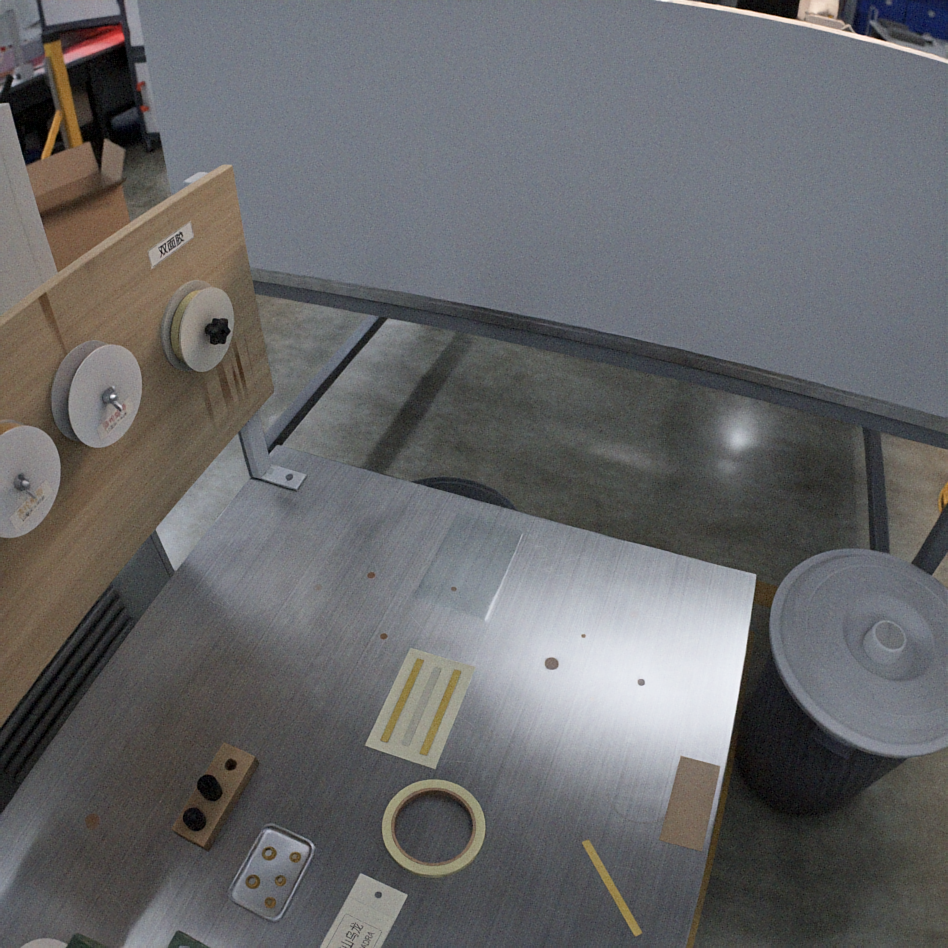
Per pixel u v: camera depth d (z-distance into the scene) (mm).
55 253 2487
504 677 787
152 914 574
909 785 1424
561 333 1288
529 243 1184
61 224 2445
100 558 694
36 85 3439
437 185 1168
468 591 873
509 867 631
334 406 2396
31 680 619
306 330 2732
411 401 2416
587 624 839
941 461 2233
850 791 1246
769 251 1043
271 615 841
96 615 975
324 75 1092
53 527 619
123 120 5150
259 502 975
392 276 1323
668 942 572
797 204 977
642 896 606
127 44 3899
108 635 1009
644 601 862
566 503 2086
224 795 656
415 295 1341
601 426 2333
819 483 2152
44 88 3503
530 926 588
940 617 1186
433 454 2230
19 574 585
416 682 779
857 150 889
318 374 2156
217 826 636
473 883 619
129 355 630
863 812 1388
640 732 736
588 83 971
